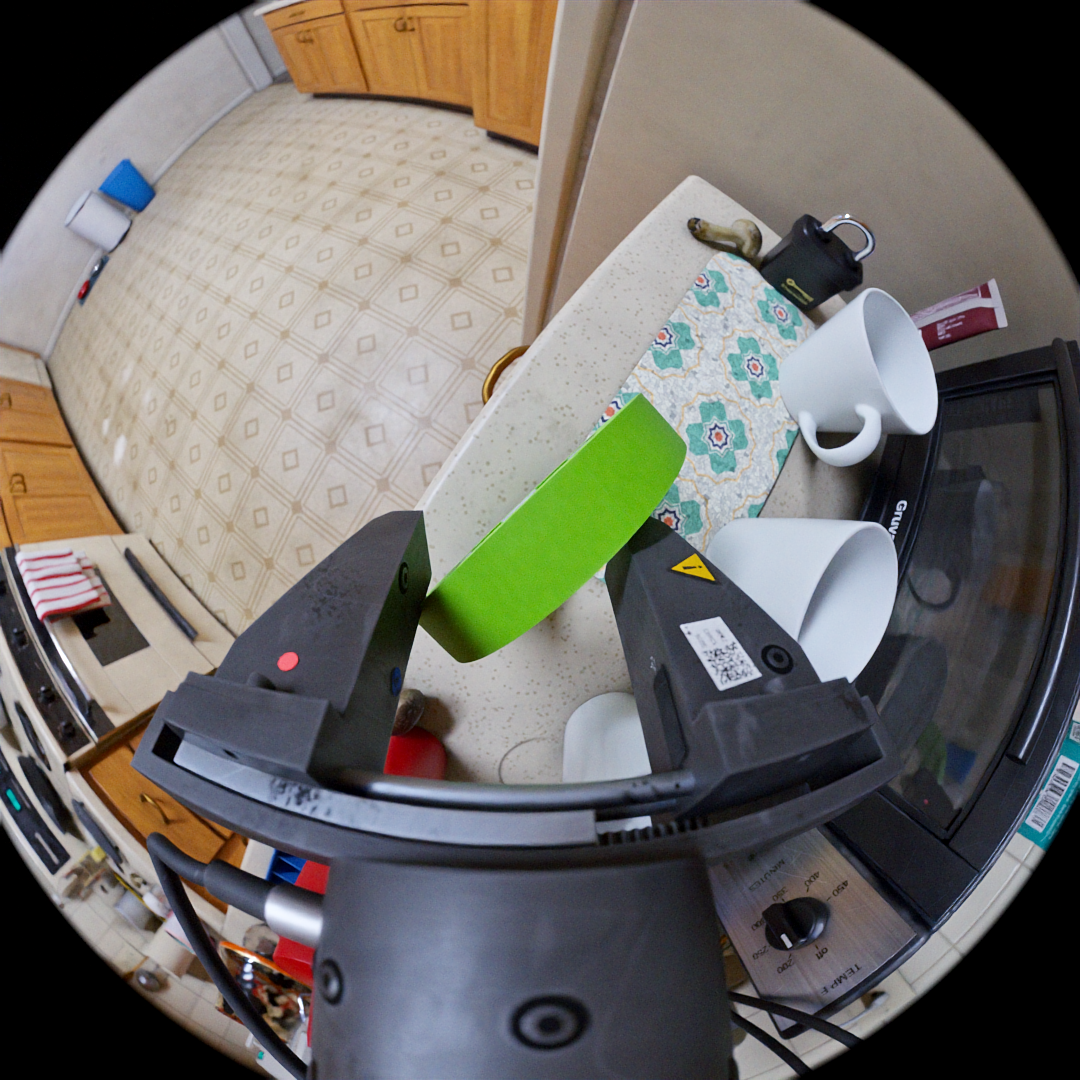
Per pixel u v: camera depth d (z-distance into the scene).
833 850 0.093
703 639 0.071
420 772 0.179
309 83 0.655
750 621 0.075
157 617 0.779
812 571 0.121
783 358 0.216
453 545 0.215
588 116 0.211
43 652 0.296
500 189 1.027
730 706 0.050
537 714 0.226
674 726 0.061
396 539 0.098
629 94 0.159
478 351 1.081
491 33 0.368
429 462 1.099
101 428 0.952
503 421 0.211
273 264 0.987
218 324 0.989
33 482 0.483
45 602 0.342
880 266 0.170
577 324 0.209
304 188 0.952
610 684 0.227
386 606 0.079
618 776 0.132
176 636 0.800
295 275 1.003
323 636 0.068
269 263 0.984
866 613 0.149
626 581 0.100
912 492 0.163
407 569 0.096
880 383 0.121
